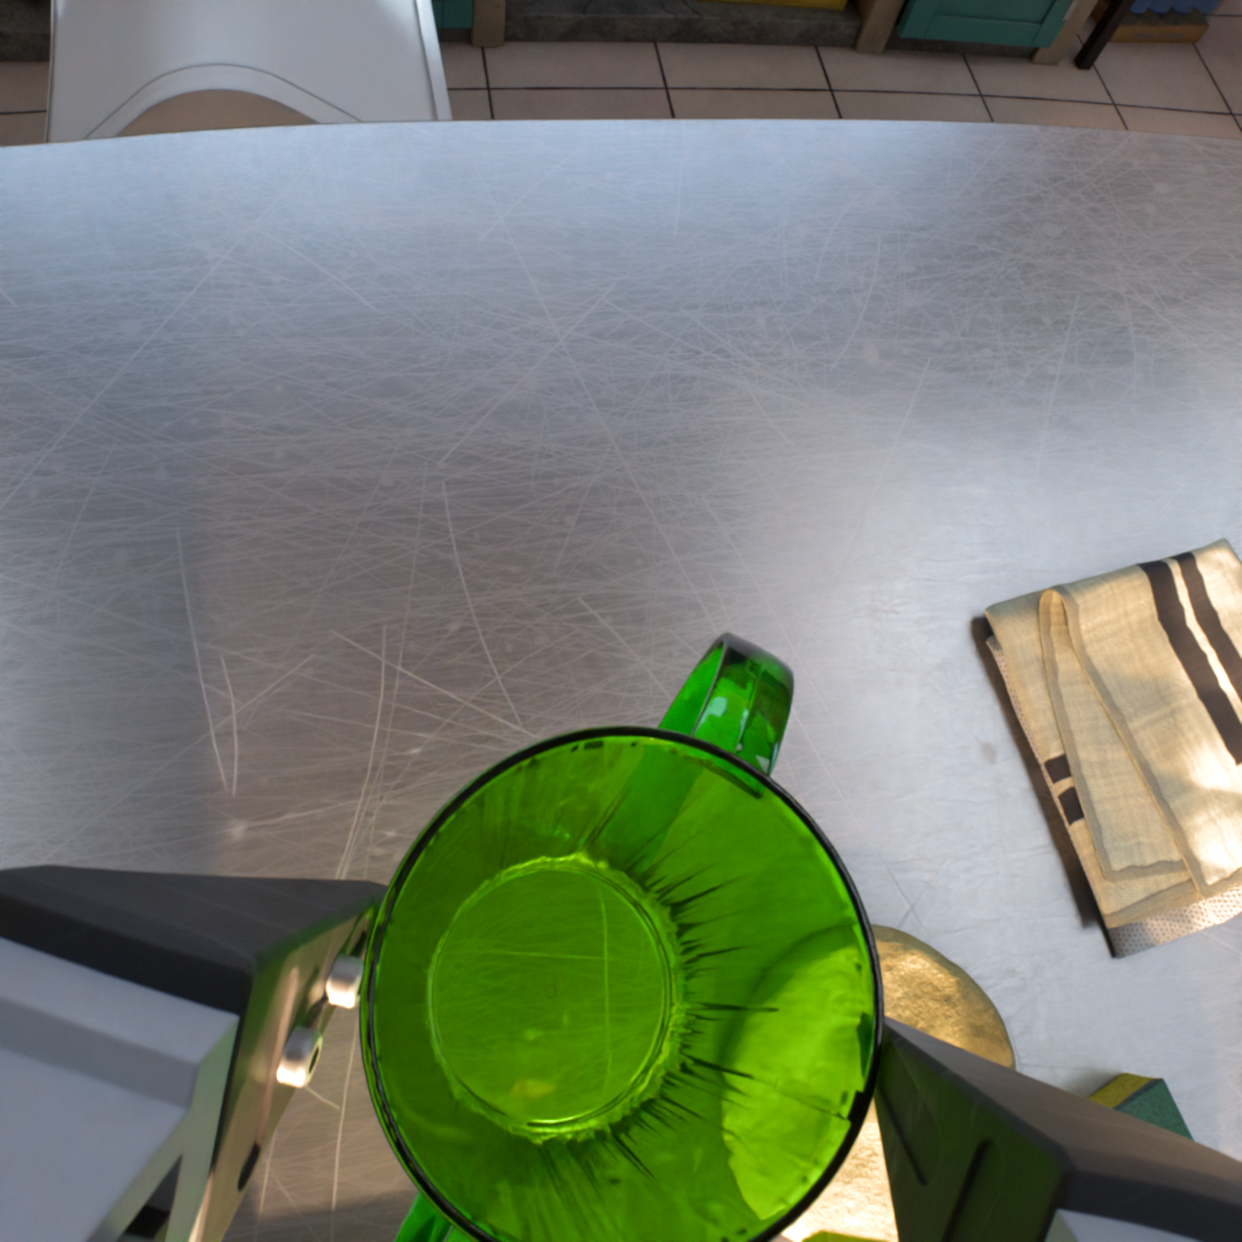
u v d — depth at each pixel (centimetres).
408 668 34.0
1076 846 35.2
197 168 40.6
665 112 168.8
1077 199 48.2
